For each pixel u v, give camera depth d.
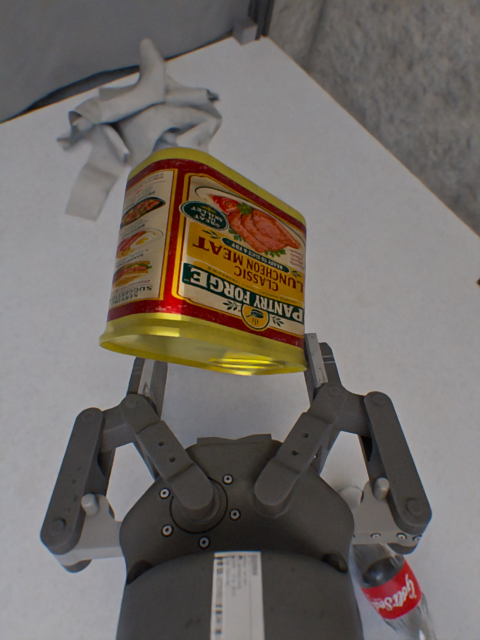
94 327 0.480
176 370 0.474
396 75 0.850
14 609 0.370
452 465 0.477
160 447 0.163
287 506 0.147
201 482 0.148
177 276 0.159
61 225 0.526
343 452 0.465
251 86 0.673
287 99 0.673
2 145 0.560
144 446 0.163
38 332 0.469
